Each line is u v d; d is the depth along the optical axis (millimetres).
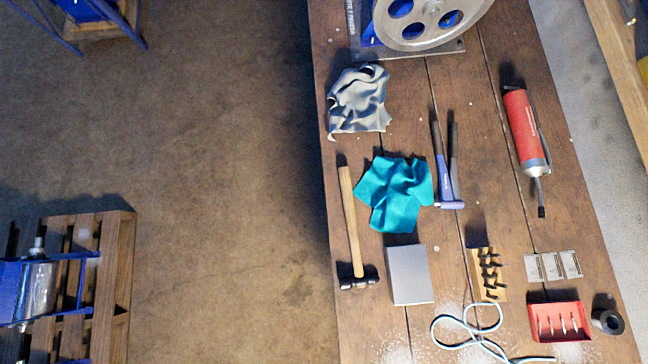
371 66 816
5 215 1667
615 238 689
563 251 701
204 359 1461
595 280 684
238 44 1899
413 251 668
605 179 700
